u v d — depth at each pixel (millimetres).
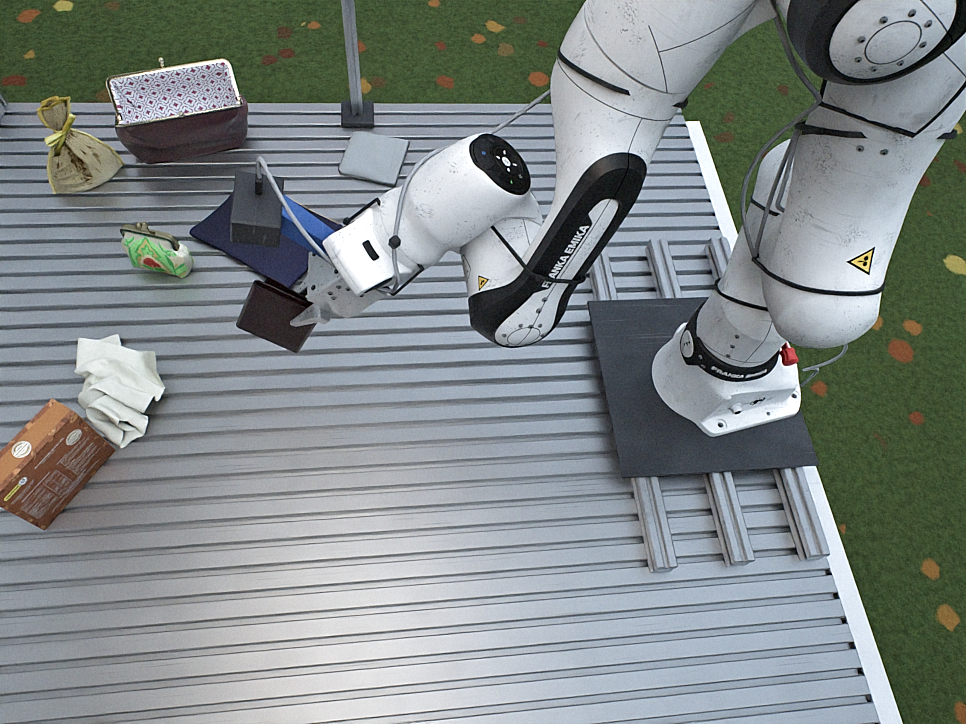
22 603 841
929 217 2520
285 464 951
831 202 616
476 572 905
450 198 634
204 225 1113
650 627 891
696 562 936
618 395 1005
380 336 1059
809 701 866
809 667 884
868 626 918
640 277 1155
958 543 1935
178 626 855
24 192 1130
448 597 887
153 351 969
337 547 905
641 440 974
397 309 1085
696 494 982
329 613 877
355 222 674
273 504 924
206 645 837
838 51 427
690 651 881
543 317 682
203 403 983
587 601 899
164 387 980
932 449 2069
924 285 2366
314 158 1217
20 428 943
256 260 1089
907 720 1706
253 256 1093
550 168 1254
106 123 1214
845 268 639
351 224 670
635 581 917
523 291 650
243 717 804
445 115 1295
